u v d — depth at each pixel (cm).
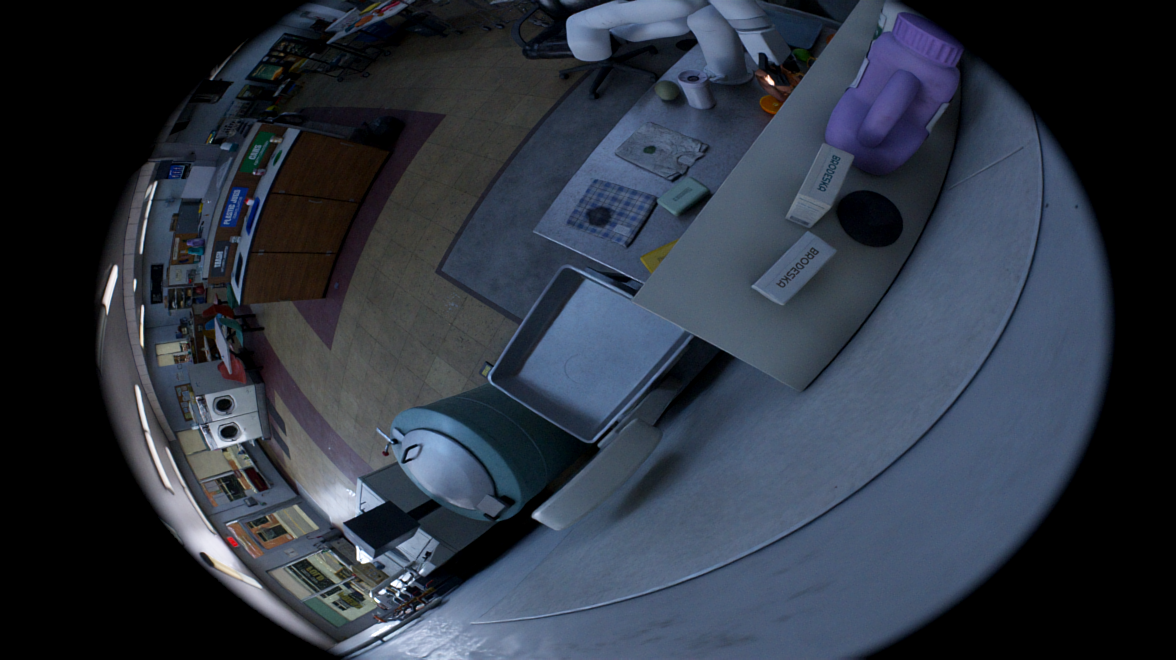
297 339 308.6
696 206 72.9
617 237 78.5
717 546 18.2
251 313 383.5
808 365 30.9
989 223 12.6
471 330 209.8
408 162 217.0
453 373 220.1
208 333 401.8
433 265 214.9
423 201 213.5
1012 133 7.2
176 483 156.3
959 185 18.5
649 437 50.7
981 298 11.9
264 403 406.7
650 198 74.8
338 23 131.6
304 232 206.4
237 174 138.3
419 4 218.0
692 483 37.2
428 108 207.5
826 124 26.0
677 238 75.4
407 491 152.0
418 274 220.7
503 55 179.7
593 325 106.4
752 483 24.0
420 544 135.9
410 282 224.3
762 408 39.8
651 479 58.4
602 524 53.5
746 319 32.5
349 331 260.3
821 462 17.9
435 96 204.5
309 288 246.1
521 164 184.9
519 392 112.5
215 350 550.1
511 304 197.5
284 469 472.5
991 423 6.9
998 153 10.5
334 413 297.0
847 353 28.1
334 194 206.5
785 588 8.9
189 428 368.0
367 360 255.0
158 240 353.7
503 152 188.1
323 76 303.8
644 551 26.9
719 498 26.6
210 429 294.7
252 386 374.2
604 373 107.2
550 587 33.7
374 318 244.0
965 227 16.2
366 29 193.5
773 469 23.1
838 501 12.4
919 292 20.6
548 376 113.9
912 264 24.6
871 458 12.9
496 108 186.5
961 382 10.1
